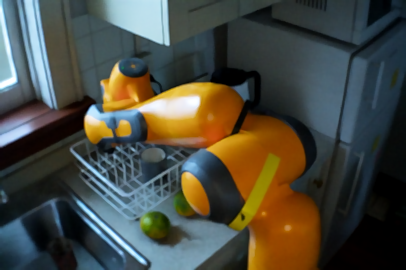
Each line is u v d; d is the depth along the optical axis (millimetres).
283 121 626
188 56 1603
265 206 556
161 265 974
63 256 1066
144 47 1421
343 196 1587
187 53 1593
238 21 1561
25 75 1225
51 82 1171
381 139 1756
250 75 1426
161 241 1046
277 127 612
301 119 1519
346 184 1551
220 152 566
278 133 600
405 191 2210
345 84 1334
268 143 581
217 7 1066
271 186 565
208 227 1092
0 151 1054
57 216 1186
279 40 1460
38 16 1072
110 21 1126
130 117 736
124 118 751
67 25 1141
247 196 544
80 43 1219
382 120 1647
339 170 1473
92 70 1287
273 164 564
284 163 578
